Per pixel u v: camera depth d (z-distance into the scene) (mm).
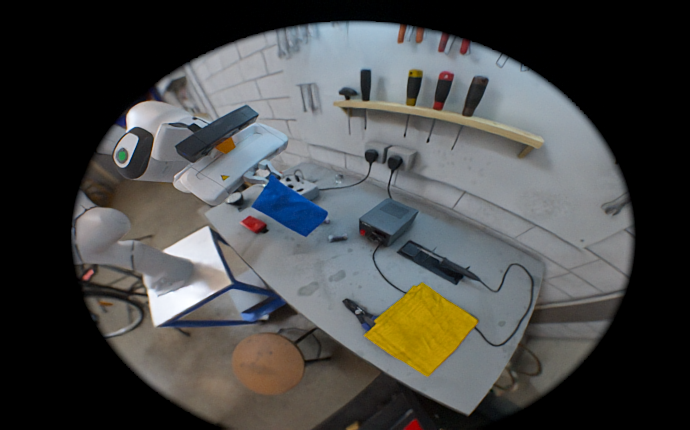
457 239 500
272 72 430
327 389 780
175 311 415
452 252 472
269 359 537
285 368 517
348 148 587
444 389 251
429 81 251
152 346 852
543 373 514
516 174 312
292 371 510
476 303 373
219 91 705
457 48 160
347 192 655
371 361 306
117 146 136
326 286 424
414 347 313
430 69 225
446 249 479
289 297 406
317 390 775
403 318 361
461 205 518
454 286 407
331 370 863
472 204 486
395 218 445
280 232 540
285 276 443
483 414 464
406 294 397
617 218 194
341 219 566
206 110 1011
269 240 521
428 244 493
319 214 359
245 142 229
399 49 209
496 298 376
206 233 624
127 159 150
